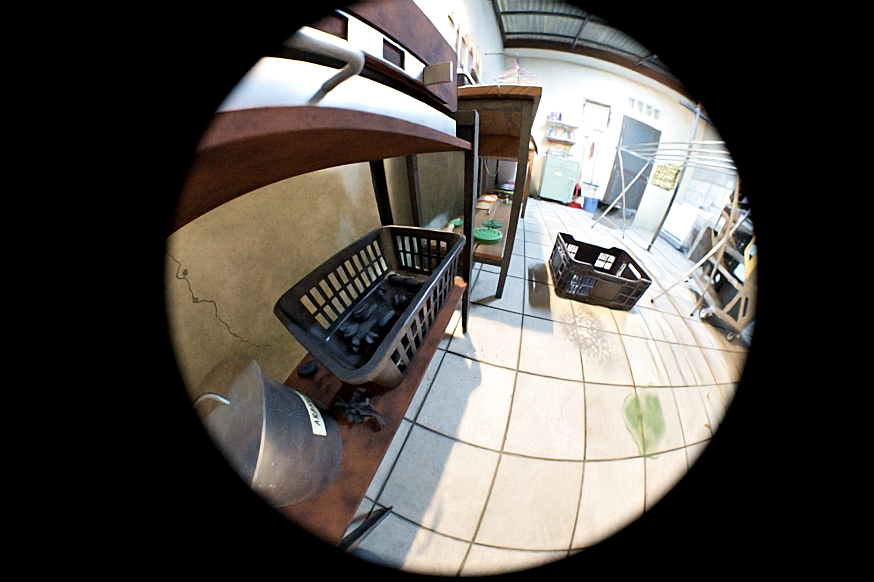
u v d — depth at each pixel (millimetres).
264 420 52
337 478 92
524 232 1330
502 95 256
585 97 1426
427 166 618
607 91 1171
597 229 1622
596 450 231
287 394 104
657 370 354
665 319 538
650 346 443
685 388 246
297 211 220
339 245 345
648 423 228
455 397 402
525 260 970
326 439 110
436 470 245
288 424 76
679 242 1500
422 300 187
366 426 159
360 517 117
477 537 109
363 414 153
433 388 421
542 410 356
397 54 65
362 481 99
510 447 287
